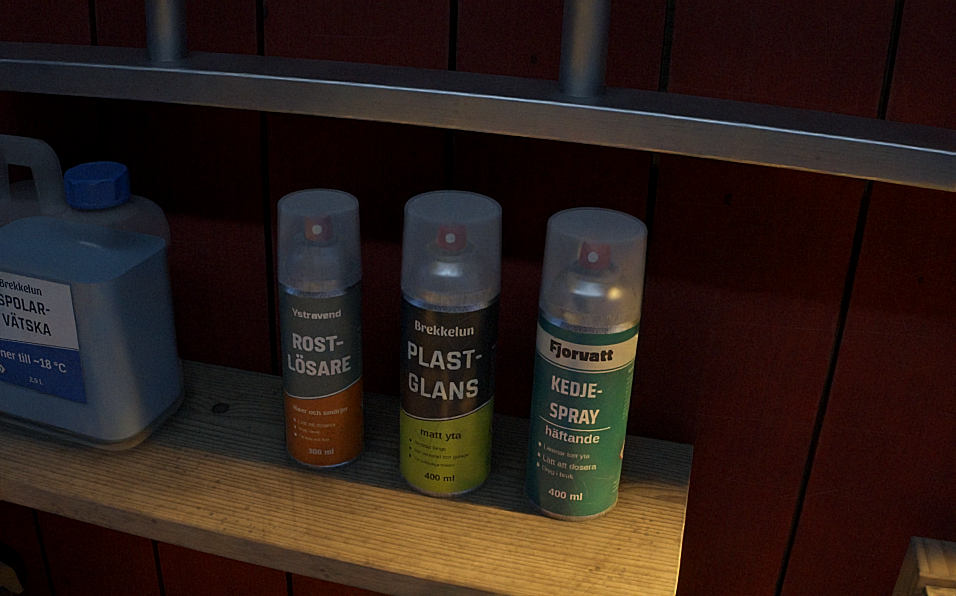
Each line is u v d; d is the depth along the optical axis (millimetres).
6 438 725
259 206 780
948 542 697
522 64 681
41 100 792
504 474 713
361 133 733
